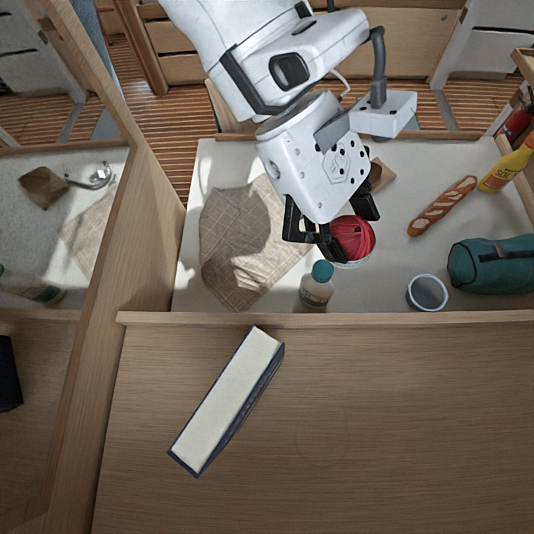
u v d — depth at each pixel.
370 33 0.183
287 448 0.326
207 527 0.296
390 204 0.637
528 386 0.334
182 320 0.369
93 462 0.320
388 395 0.344
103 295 0.356
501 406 0.328
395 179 0.665
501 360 0.351
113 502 0.309
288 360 0.369
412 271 0.567
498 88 1.929
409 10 1.548
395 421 0.331
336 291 0.559
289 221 0.270
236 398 0.196
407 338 0.372
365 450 0.320
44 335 0.246
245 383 0.200
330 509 0.297
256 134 0.257
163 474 0.320
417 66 1.862
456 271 0.502
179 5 0.178
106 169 0.342
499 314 0.347
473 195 0.636
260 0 0.176
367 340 0.374
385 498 0.298
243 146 0.735
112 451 0.333
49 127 0.251
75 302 0.288
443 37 1.671
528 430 0.313
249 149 0.730
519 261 0.448
